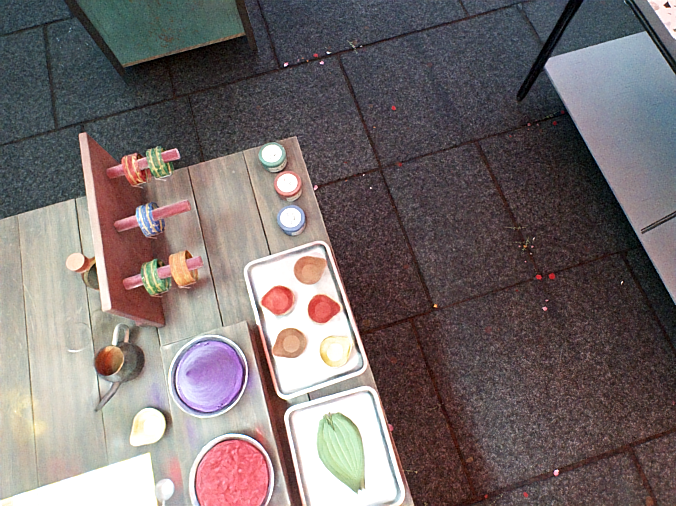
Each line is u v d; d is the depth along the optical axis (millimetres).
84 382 945
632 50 1780
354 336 947
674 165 1614
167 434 906
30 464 897
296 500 860
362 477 856
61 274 1024
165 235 1046
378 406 889
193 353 842
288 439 875
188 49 2010
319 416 903
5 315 998
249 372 858
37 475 892
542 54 1725
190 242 1038
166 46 1960
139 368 935
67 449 904
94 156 873
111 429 913
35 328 986
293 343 947
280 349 938
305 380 927
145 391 935
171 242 1040
